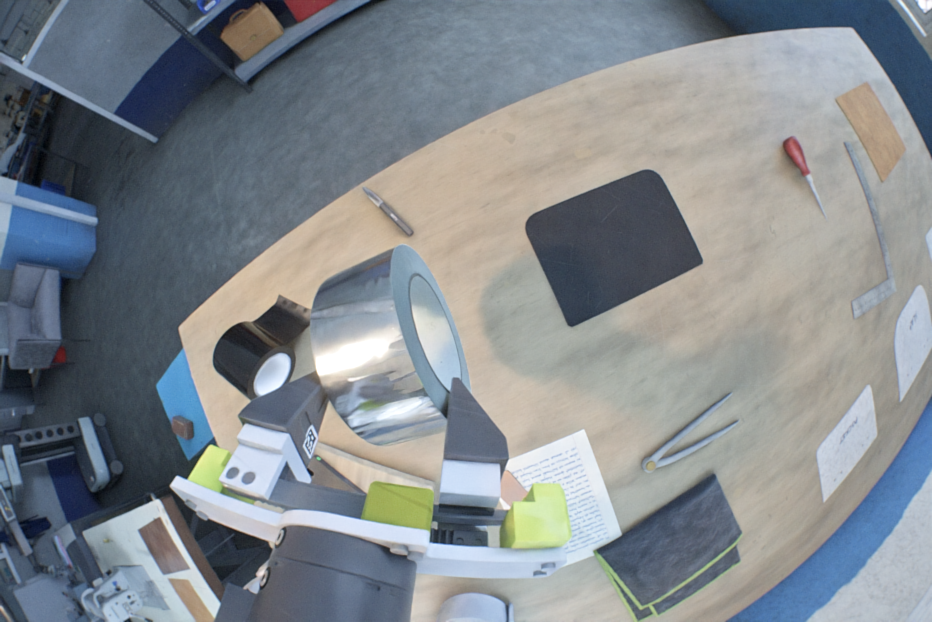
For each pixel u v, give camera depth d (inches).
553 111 13.82
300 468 4.75
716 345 12.43
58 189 56.49
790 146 11.36
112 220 61.08
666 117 13.11
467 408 5.57
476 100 47.88
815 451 11.14
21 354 36.43
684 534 11.76
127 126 48.37
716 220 12.64
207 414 15.49
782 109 12.10
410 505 3.57
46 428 36.52
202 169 55.24
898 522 6.47
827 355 11.36
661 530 11.95
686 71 13.01
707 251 12.66
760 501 11.53
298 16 47.13
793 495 11.18
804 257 11.83
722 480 11.99
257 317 15.20
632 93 13.37
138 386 55.65
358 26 52.17
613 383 12.99
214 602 17.91
